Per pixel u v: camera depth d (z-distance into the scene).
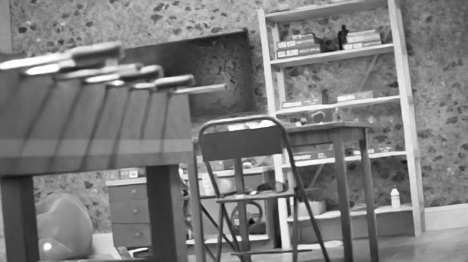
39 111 2.016
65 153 2.097
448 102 5.488
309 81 5.895
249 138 3.402
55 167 2.043
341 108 5.774
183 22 6.325
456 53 5.501
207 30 6.243
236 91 5.947
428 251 4.334
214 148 3.485
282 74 5.890
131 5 6.520
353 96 5.389
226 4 6.212
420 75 5.587
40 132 2.005
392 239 5.166
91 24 6.636
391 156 5.597
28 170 1.928
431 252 4.275
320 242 3.511
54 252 5.400
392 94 5.644
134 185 5.828
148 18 6.451
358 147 5.699
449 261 3.848
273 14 5.643
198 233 3.864
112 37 6.550
